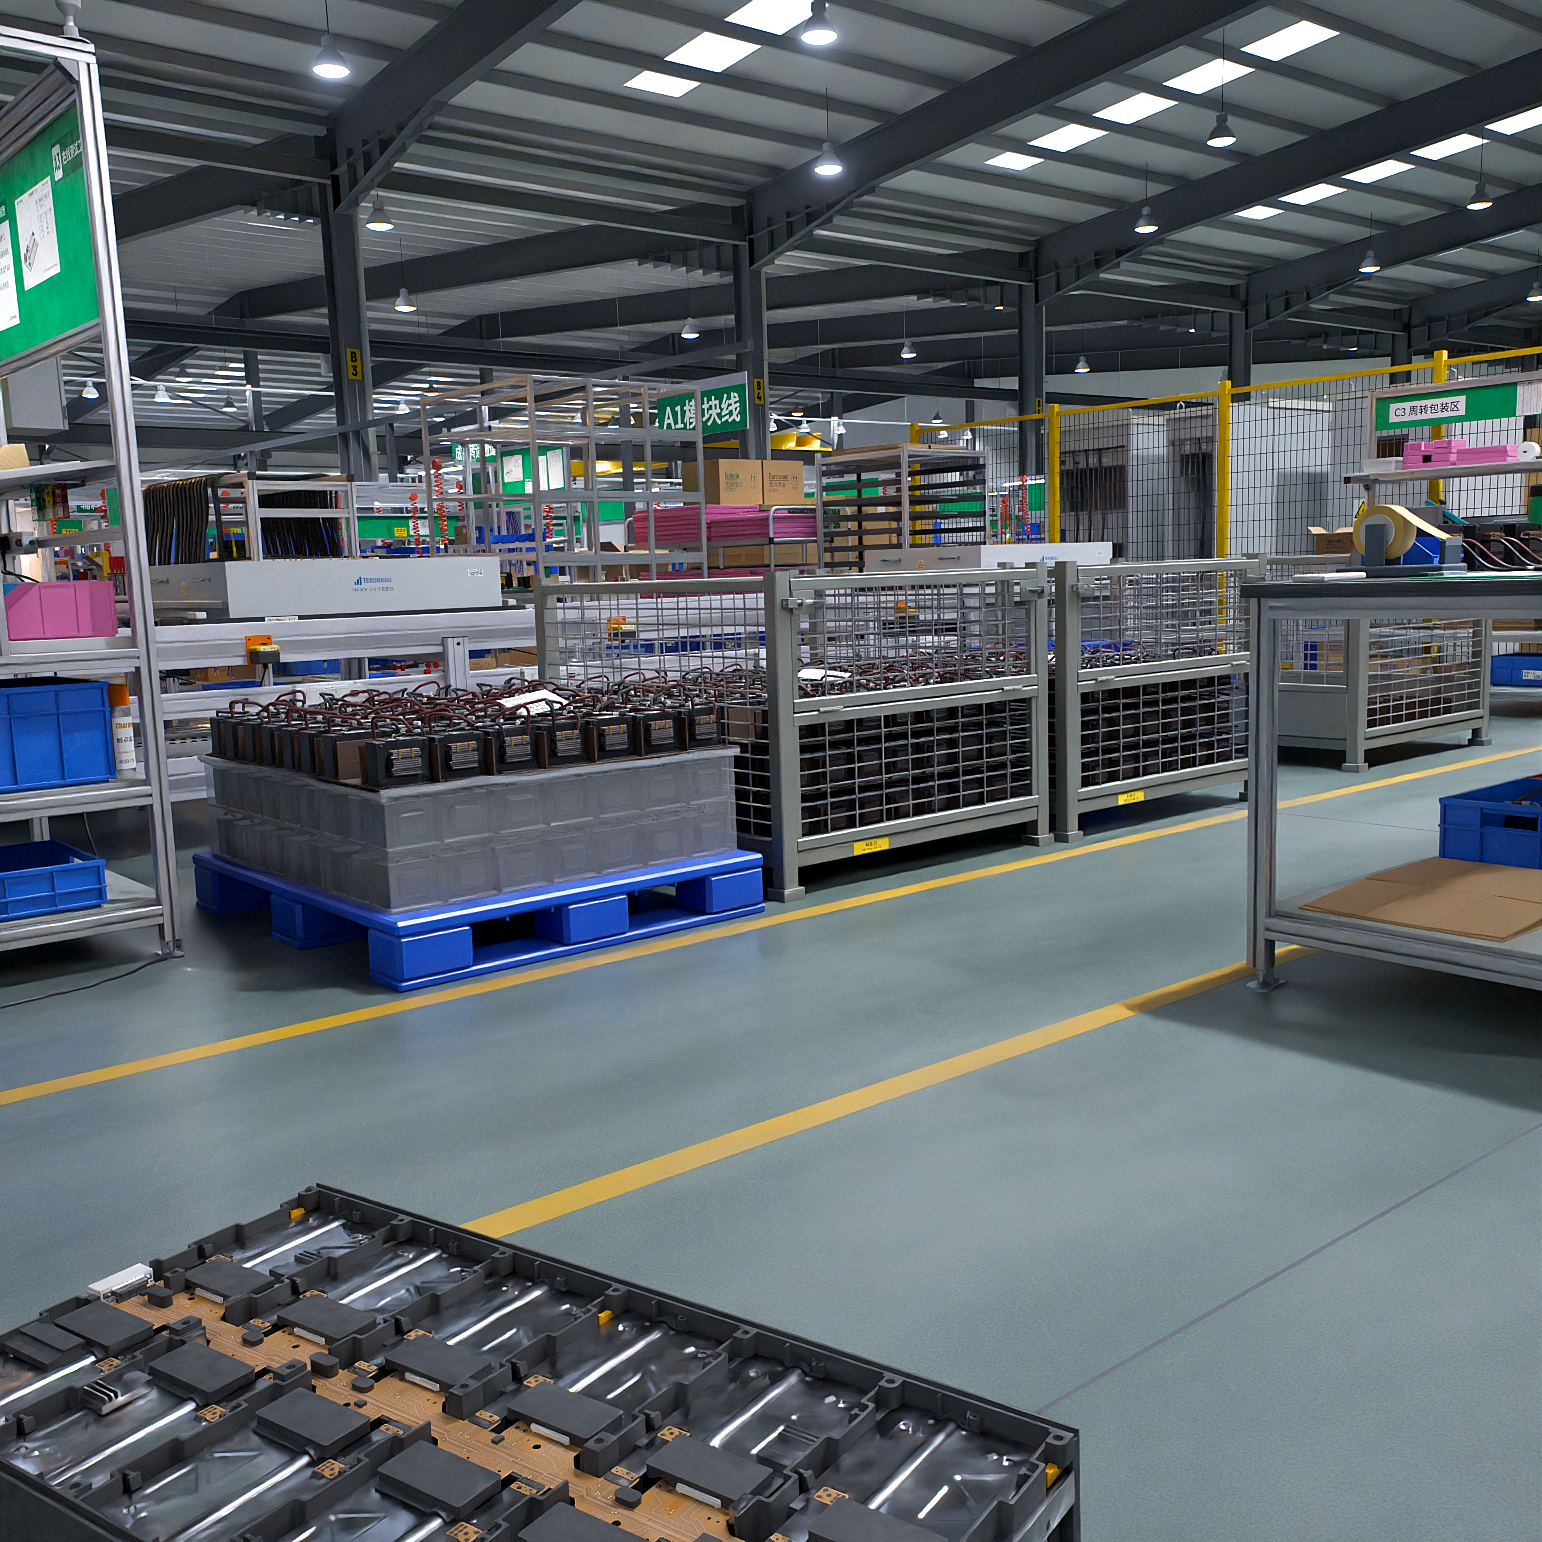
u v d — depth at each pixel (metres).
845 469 9.183
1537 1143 2.198
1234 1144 2.219
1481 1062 2.542
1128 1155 2.189
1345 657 5.826
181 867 4.668
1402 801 5.142
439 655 5.455
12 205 3.777
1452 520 8.124
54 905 3.394
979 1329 1.711
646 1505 1.190
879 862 4.380
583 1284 1.533
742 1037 2.791
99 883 3.450
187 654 4.818
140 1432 1.315
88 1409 1.360
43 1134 2.429
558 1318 1.486
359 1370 1.400
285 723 3.677
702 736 3.737
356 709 4.025
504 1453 1.265
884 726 4.215
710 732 3.750
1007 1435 1.264
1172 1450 1.474
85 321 3.470
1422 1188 2.054
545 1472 1.237
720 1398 1.336
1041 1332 1.700
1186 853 4.370
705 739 3.762
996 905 3.788
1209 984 3.037
